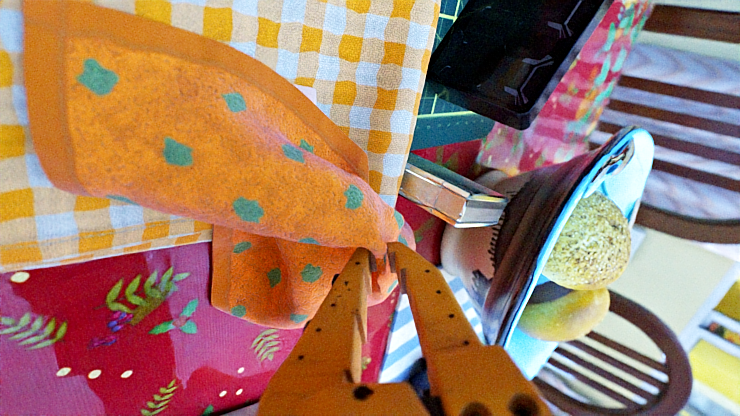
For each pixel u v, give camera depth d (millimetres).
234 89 116
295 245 145
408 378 394
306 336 110
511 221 241
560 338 274
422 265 130
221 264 163
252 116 120
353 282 127
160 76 103
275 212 118
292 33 128
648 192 1657
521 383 80
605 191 304
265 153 115
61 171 96
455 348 102
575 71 345
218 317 179
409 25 143
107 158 98
